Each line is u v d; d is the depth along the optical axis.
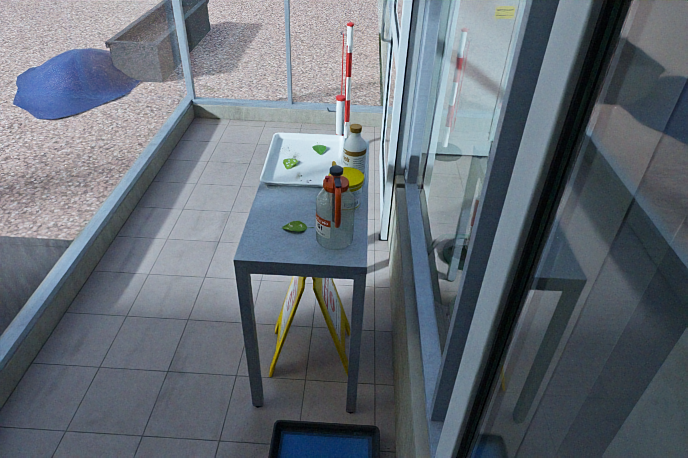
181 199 3.227
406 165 2.658
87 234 2.667
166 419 1.998
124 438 1.929
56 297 2.350
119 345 2.283
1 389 2.007
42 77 4.509
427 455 1.445
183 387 2.118
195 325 2.391
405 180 2.601
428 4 2.073
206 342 2.312
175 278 2.643
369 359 2.264
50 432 1.939
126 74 4.841
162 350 2.268
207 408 2.043
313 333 2.374
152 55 4.716
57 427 1.957
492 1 3.091
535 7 0.792
